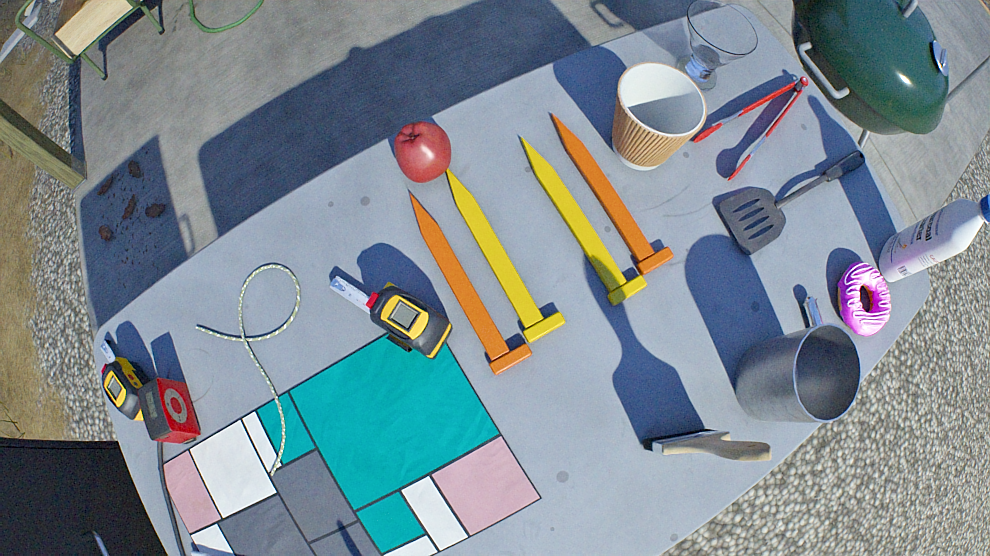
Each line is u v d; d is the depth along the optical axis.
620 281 0.529
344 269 0.545
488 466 0.490
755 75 0.623
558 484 0.486
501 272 0.532
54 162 1.196
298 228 0.557
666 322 0.530
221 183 1.382
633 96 0.540
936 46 0.550
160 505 0.464
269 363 0.516
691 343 0.524
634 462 0.492
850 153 0.594
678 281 0.542
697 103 0.488
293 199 0.567
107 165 1.418
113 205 1.372
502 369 0.504
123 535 0.476
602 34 1.523
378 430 0.499
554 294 0.538
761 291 0.539
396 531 0.470
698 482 0.484
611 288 0.528
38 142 1.069
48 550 0.297
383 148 0.583
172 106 1.473
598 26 1.533
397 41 1.512
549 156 0.580
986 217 0.328
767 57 0.634
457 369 0.516
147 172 1.401
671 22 0.644
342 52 1.504
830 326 0.401
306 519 0.470
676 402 0.508
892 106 0.648
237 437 0.492
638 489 0.484
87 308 1.303
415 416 0.503
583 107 0.599
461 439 0.497
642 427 0.501
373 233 0.555
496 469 0.489
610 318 0.531
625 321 0.531
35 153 1.078
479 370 0.517
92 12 1.162
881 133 0.776
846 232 0.560
